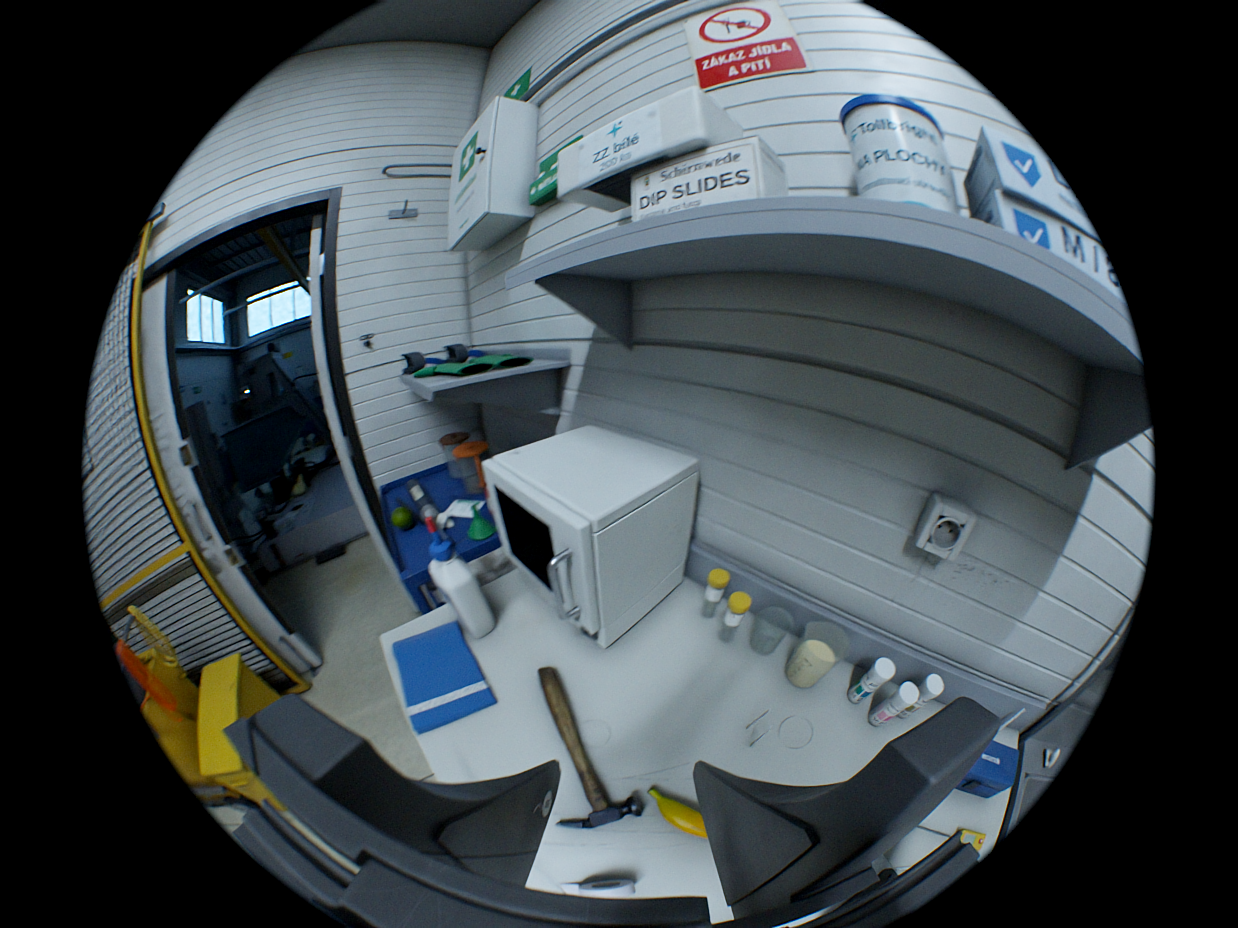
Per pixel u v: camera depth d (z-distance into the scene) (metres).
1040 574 0.110
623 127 0.208
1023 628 0.121
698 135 0.169
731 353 0.418
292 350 4.768
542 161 0.500
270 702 0.450
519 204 0.565
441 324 1.018
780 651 0.421
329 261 0.582
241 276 2.450
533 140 0.478
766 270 0.316
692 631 0.483
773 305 0.343
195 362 1.566
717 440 0.490
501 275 0.810
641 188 0.259
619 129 0.213
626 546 0.390
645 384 0.562
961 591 0.226
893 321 0.236
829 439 0.353
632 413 0.612
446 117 0.527
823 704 0.311
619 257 0.316
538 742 0.302
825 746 0.247
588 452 0.492
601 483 0.398
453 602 0.410
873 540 0.335
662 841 0.169
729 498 0.512
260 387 2.008
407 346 0.954
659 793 0.235
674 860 0.141
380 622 1.308
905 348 0.237
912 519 0.283
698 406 0.495
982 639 0.186
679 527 0.488
